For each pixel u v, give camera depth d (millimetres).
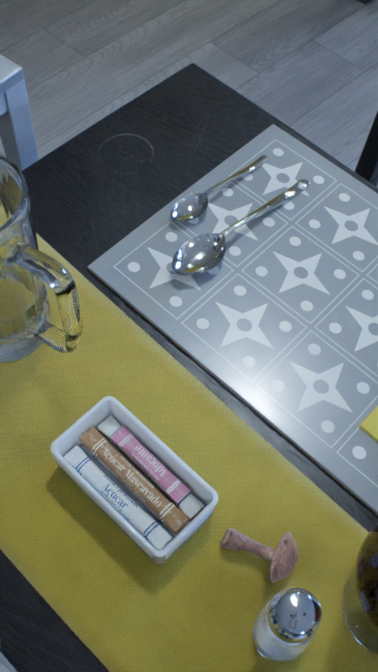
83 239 706
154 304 664
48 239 705
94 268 682
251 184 742
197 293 671
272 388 624
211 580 543
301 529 565
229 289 674
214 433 605
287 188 741
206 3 2133
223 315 660
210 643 519
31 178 745
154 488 552
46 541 554
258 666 511
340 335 653
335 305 669
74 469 548
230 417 613
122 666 508
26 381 624
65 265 687
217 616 529
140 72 1957
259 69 1979
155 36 2042
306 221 719
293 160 761
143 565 547
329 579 545
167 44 2024
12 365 632
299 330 654
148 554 534
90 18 2080
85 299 668
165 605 532
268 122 797
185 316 658
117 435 577
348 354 643
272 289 676
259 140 775
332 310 666
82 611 528
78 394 620
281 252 698
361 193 741
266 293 673
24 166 894
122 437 576
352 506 577
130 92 1914
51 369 631
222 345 644
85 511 567
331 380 629
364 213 727
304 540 560
